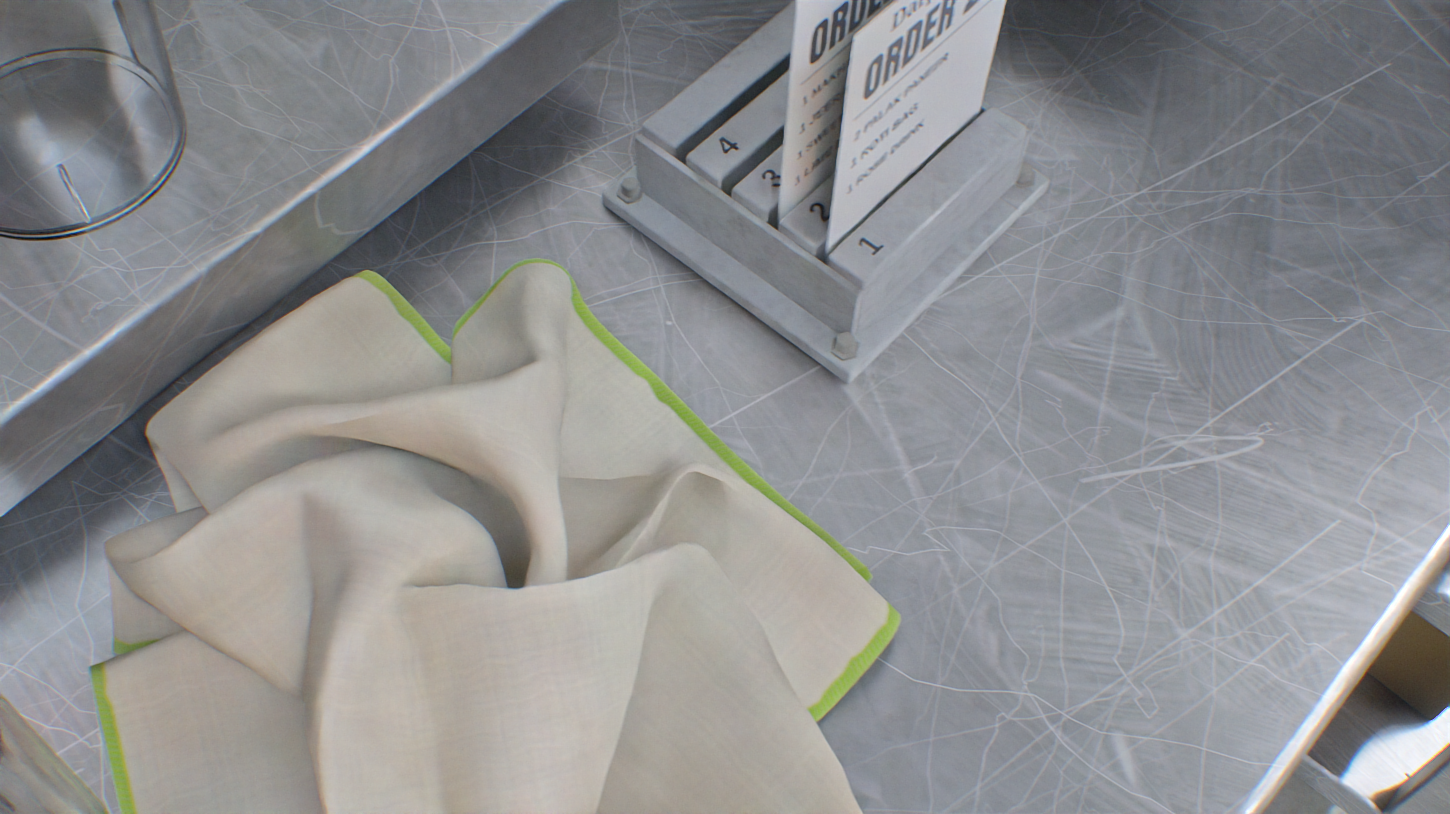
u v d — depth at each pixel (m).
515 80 0.485
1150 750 0.421
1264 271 0.502
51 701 0.421
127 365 0.425
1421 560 0.451
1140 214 0.513
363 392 0.462
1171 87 0.541
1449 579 0.941
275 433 0.403
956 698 0.427
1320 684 0.432
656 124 0.481
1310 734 0.426
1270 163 0.525
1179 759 0.420
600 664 0.390
